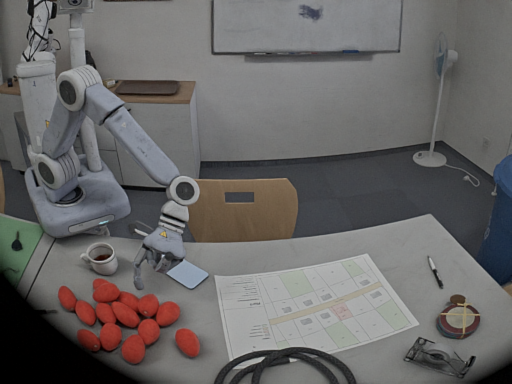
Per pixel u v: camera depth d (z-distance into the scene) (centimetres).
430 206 208.9
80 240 69.5
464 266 70.5
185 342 42.9
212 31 243.9
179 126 205.0
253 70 256.6
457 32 290.6
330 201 221.0
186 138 207.0
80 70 68.3
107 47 228.7
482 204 202.6
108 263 59.8
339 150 282.4
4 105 171.9
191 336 44.8
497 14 238.1
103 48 228.0
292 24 256.7
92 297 50.5
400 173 258.7
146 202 197.3
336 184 244.1
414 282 67.6
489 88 245.6
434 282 66.4
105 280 54.5
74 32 86.5
